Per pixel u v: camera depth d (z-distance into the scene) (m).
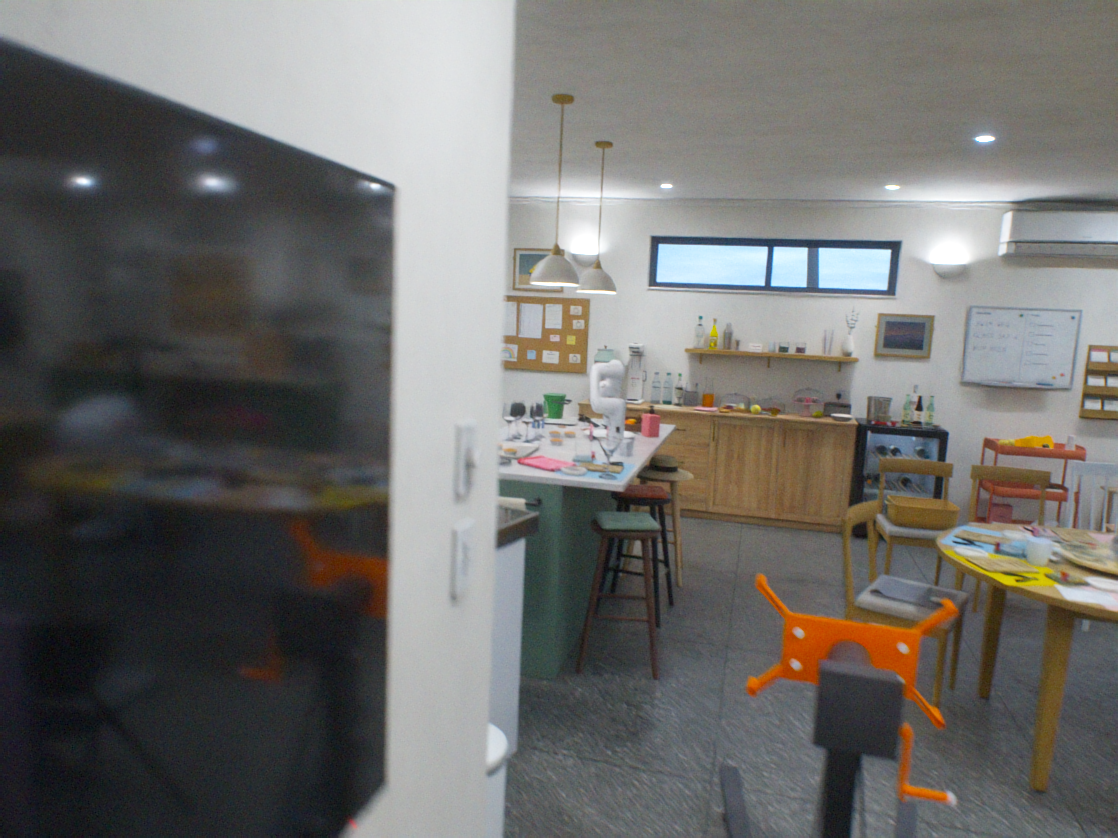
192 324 0.563
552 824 2.477
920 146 4.287
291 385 0.687
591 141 4.545
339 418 0.770
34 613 0.456
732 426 6.229
